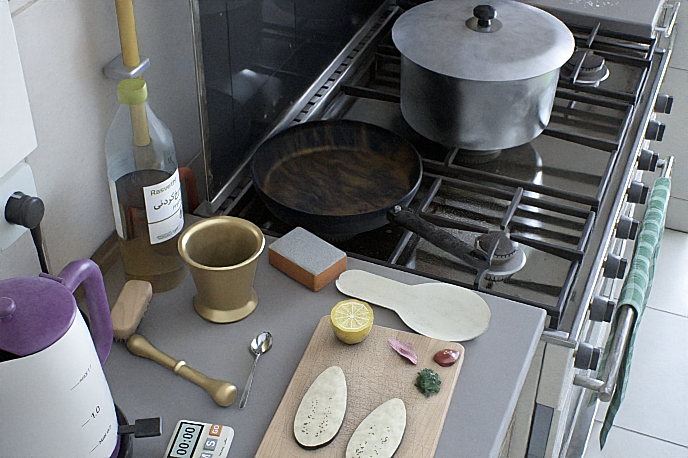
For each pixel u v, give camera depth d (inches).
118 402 47.90
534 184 63.43
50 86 47.65
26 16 44.74
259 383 48.98
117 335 50.21
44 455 40.73
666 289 108.72
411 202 64.03
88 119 51.32
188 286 54.48
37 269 50.34
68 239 52.30
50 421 40.02
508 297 55.09
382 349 49.90
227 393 47.07
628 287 68.18
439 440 46.33
